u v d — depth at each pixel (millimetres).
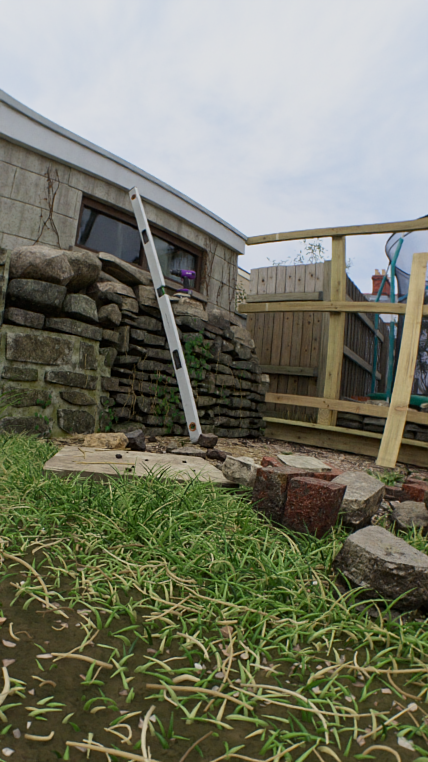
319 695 251
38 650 293
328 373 2989
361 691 256
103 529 560
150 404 2452
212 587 432
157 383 2472
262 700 239
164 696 252
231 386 3063
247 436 3460
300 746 203
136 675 276
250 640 334
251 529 646
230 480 836
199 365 2624
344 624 350
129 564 463
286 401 3237
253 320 4194
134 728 222
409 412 2511
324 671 275
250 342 3157
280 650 320
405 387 2251
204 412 2863
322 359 3626
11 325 1578
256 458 1763
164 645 316
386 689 255
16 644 296
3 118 1623
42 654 288
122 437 1423
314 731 215
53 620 338
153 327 2290
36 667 269
